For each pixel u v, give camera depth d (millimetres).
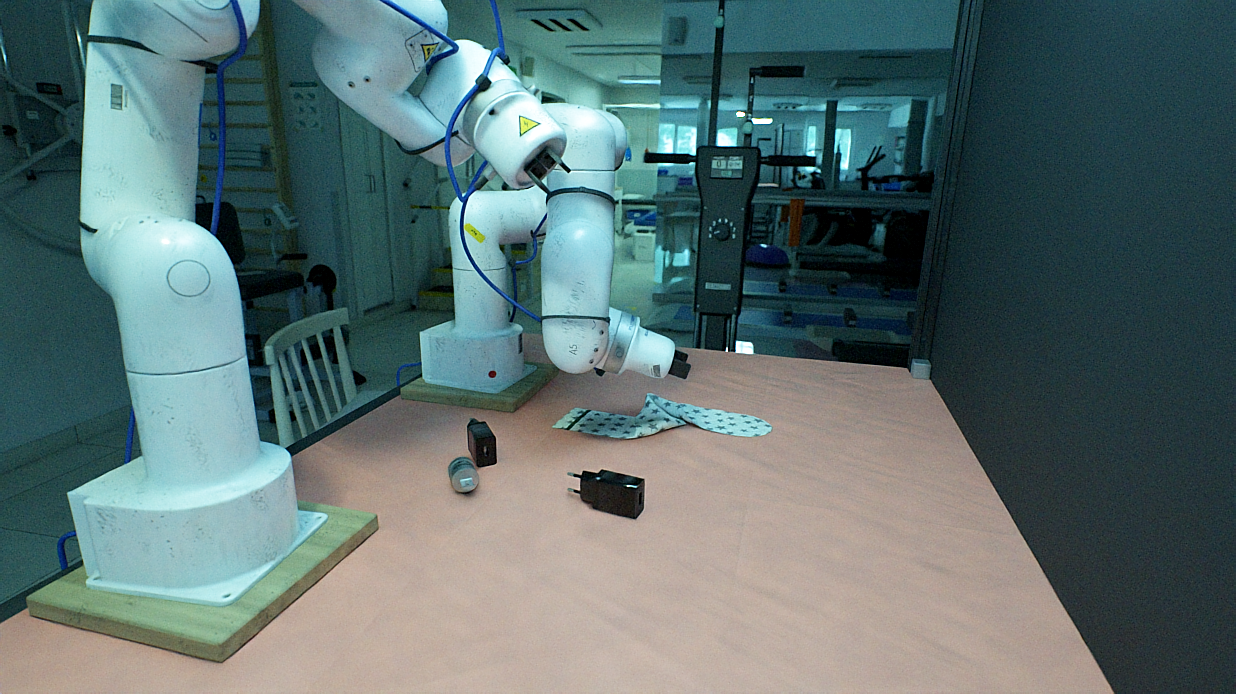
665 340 800
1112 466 480
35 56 2576
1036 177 690
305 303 4699
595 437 845
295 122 4342
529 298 5773
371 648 476
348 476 728
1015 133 773
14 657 460
